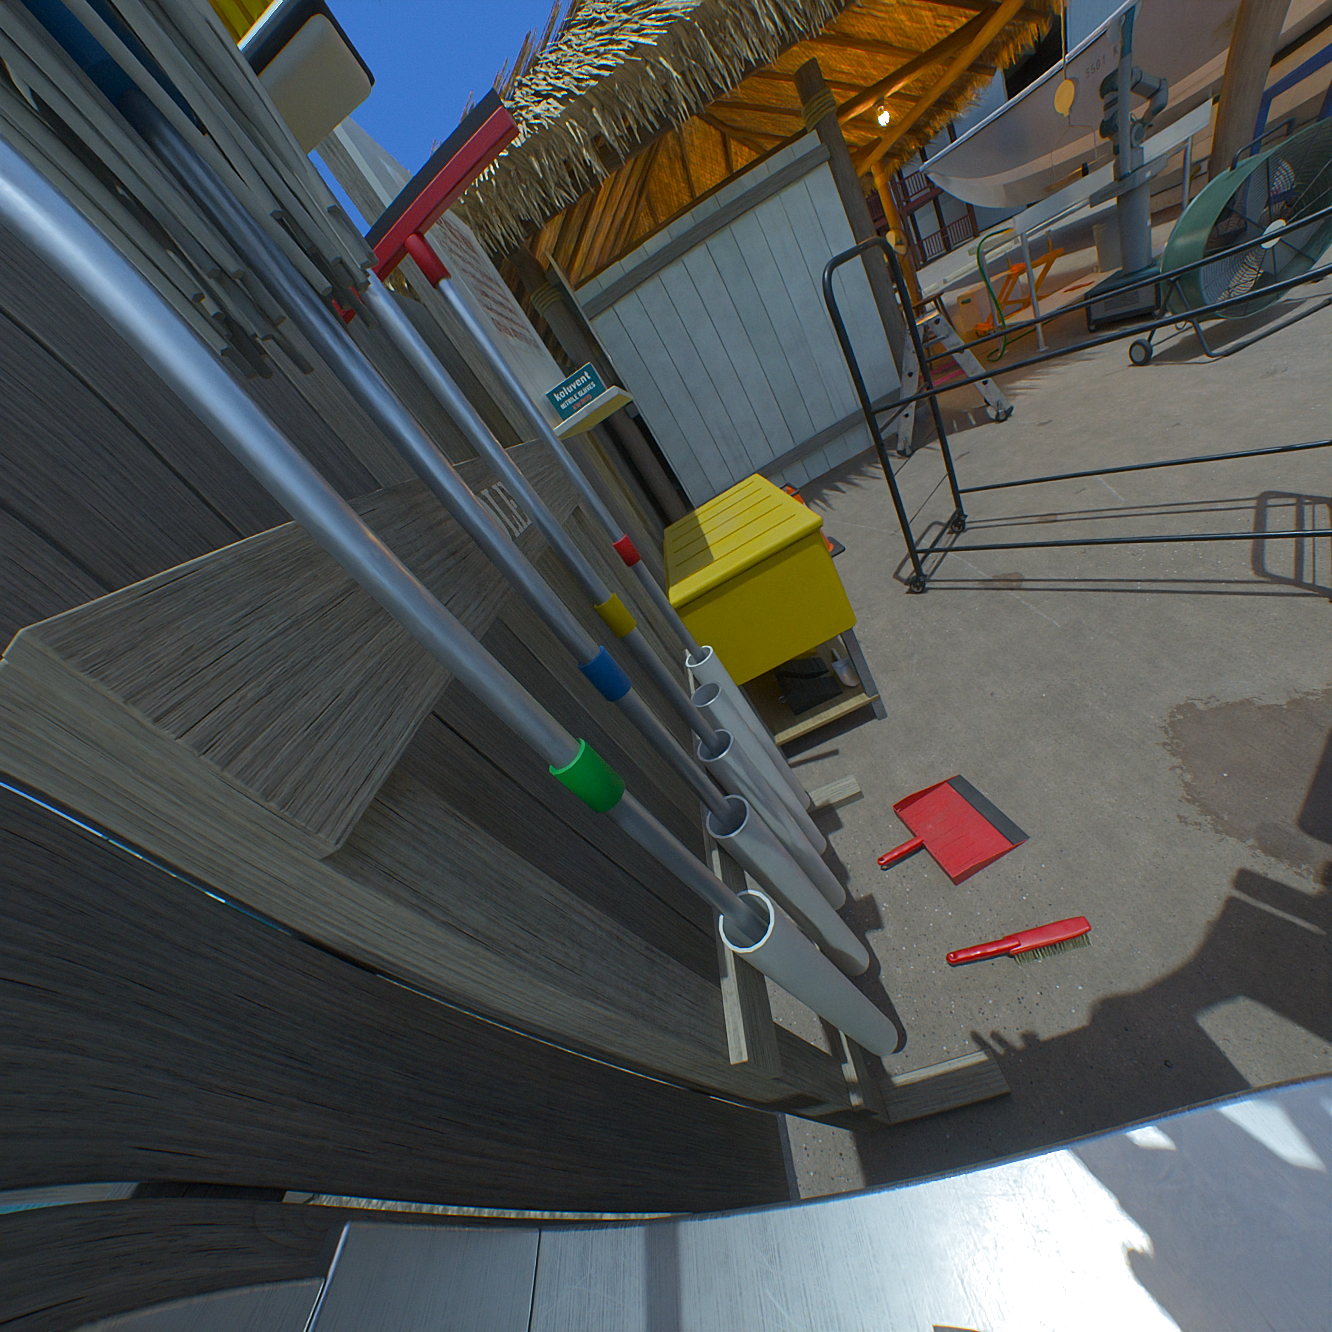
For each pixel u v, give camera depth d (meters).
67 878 0.214
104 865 0.231
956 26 3.672
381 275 0.547
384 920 0.205
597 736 0.925
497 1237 0.186
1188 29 3.515
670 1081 0.602
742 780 0.689
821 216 2.652
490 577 0.389
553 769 0.300
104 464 0.318
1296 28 3.243
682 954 0.801
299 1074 0.266
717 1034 0.389
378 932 0.211
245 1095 0.237
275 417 0.518
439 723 0.555
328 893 0.190
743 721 0.837
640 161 5.335
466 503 0.328
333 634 0.218
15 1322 0.159
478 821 0.536
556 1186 0.376
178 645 0.150
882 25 3.747
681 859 0.366
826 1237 0.157
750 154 6.138
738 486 1.677
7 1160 0.167
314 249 0.227
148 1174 0.191
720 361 3.102
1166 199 4.796
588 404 0.890
